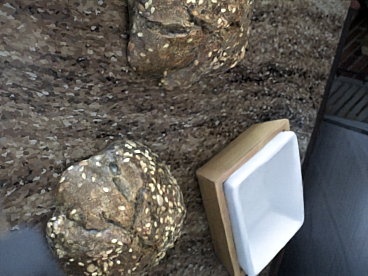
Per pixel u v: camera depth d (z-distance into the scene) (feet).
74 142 1.146
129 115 1.238
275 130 1.481
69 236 1.129
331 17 1.756
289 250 2.330
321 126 2.266
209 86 1.413
